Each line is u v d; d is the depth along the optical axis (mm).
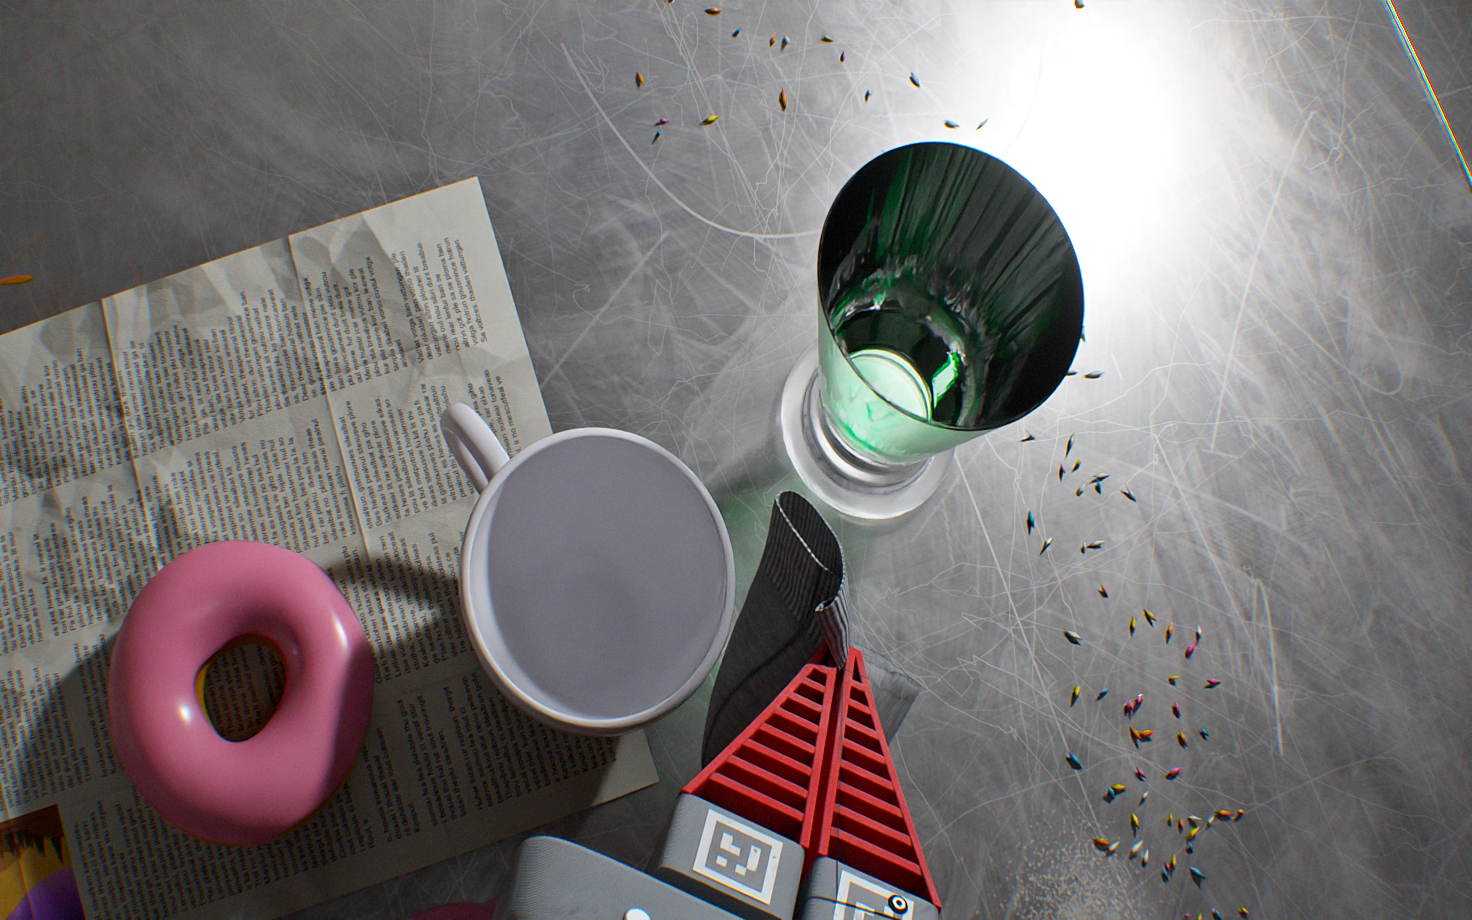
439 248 591
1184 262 641
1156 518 606
